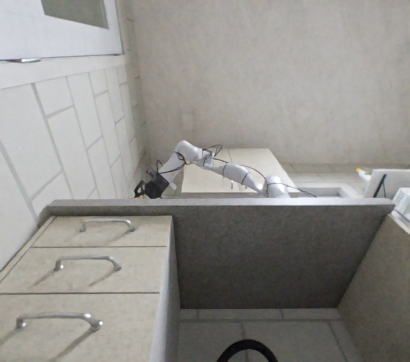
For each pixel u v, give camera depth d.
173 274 0.784
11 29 0.631
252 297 1.015
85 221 0.684
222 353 0.845
